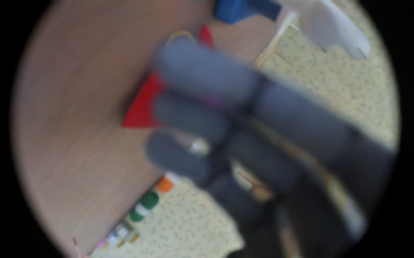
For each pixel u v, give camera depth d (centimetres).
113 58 5.1
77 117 5.1
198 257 46.7
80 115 5.2
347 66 31.9
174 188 61.1
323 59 39.9
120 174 14.9
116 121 8.6
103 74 5.2
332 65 38.0
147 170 26.4
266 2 5.8
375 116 29.1
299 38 42.0
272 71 67.8
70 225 7.9
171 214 55.6
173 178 54.0
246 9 7.7
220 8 7.5
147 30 5.6
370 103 29.5
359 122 39.9
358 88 32.5
